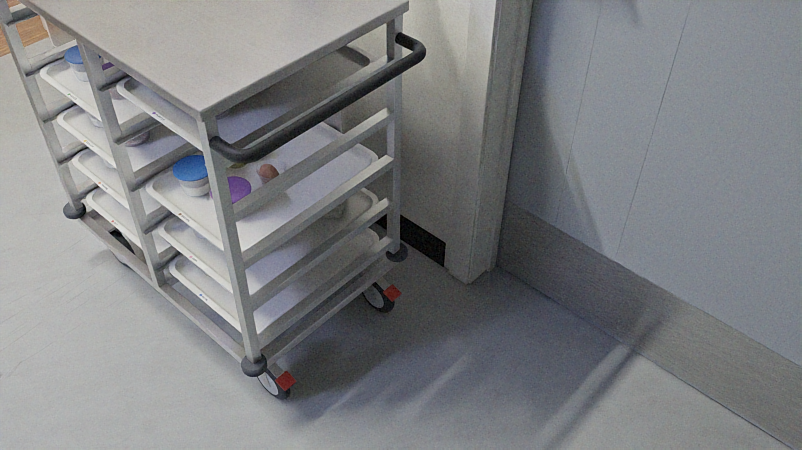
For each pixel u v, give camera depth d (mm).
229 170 1820
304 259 1756
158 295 2195
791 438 1847
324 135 1917
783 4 1339
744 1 1383
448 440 1876
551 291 2177
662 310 1919
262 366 1771
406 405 1946
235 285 1593
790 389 1771
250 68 1362
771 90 1434
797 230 1548
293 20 1484
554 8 1671
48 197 2485
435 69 1872
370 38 1979
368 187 2350
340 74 1635
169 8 1511
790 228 1557
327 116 1399
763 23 1380
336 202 1713
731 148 1554
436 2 1754
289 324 1809
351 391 1973
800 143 1449
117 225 2042
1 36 3187
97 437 1870
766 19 1373
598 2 1589
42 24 3260
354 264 1931
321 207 1684
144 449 1849
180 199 1746
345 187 1732
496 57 1719
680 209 1720
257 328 1823
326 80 1618
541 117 1862
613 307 2035
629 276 1936
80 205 2140
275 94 1579
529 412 1936
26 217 2417
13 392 1958
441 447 1863
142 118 1684
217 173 1381
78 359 2033
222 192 1415
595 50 1655
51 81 1809
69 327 2109
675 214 1737
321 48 1418
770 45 1392
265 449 1853
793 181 1499
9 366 2015
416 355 2057
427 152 2063
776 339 1726
